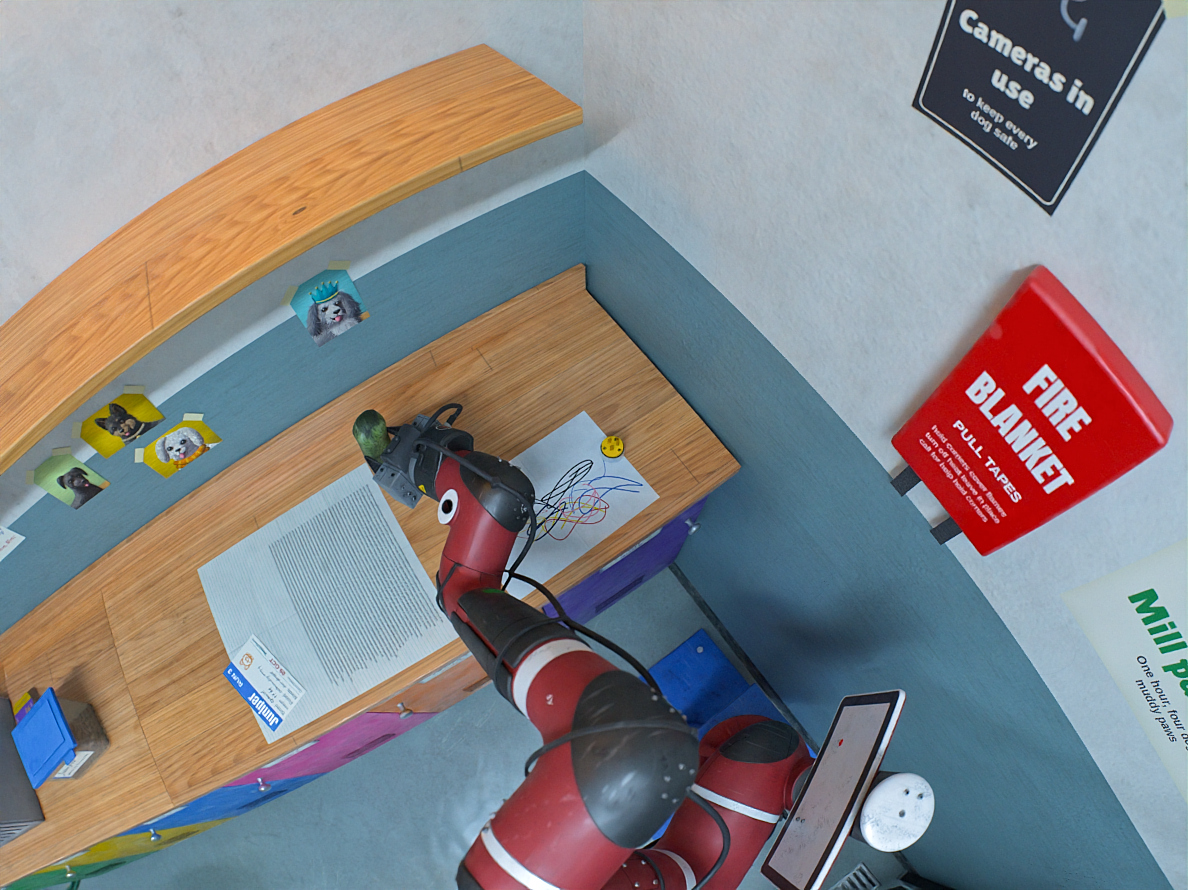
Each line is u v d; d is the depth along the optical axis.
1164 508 0.309
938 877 1.067
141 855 1.103
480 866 0.323
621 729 0.359
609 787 0.332
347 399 1.000
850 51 0.397
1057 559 0.453
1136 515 0.341
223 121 0.507
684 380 1.057
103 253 0.482
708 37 0.528
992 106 0.313
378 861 1.344
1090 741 0.457
